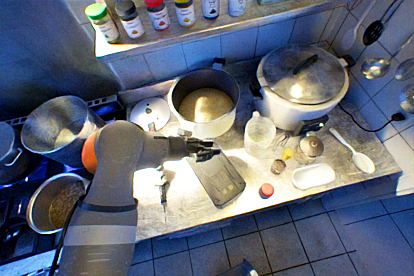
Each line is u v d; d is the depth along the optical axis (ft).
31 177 4.089
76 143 2.949
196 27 2.325
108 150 1.399
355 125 3.442
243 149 3.421
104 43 2.337
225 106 3.696
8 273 2.933
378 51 2.974
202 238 5.501
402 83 2.763
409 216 5.341
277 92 2.890
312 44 3.956
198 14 2.432
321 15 3.417
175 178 3.294
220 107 3.696
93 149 1.519
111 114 4.042
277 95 2.924
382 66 2.897
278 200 3.008
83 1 2.441
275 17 2.344
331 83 2.843
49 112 3.371
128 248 1.348
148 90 3.896
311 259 5.079
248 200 3.045
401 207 5.444
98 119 3.376
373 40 2.878
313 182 3.069
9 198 3.381
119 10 2.012
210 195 2.588
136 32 2.219
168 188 3.230
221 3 2.493
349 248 5.121
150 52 3.264
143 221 3.035
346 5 3.316
